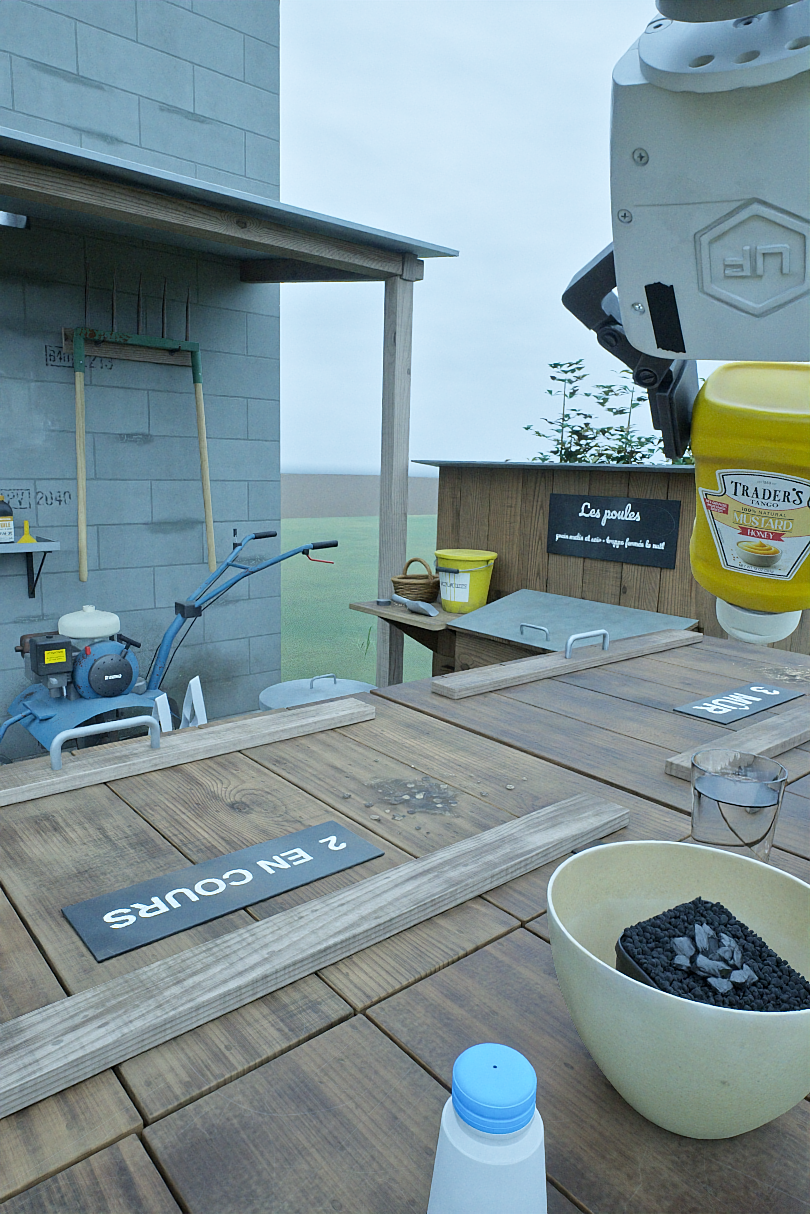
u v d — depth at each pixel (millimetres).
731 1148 449
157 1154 436
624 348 325
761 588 378
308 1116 463
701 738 1139
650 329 289
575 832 790
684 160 235
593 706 1278
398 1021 544
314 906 646
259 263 3577
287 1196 412
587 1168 433
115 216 2252
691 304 272
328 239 2634
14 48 2990
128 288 3397
